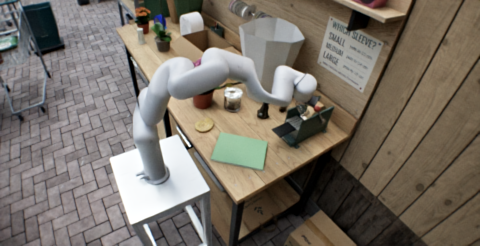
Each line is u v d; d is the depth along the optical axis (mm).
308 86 857
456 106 835
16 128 2329
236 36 1839
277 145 1209
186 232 1763
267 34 1394
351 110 1253
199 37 1683
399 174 1148
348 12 1065
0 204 1725
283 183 1915
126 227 1741
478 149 810
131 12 2359
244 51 1259
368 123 1212
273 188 1877
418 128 997
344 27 1112
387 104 1088
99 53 3509
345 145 1393
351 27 958
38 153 2132
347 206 1539
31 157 2094
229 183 1039
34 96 2721
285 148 1199
